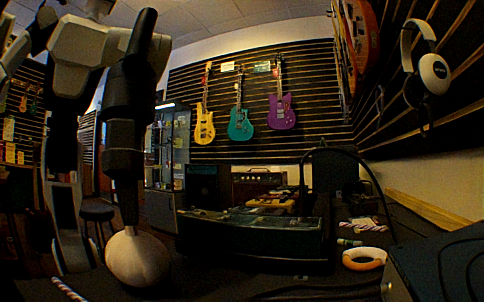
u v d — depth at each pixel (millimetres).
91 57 374
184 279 216
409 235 315
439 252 111
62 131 337
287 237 264
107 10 407
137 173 192
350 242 334
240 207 421
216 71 2730
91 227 1658
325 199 705
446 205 322
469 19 162
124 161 167
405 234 326
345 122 1797
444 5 220
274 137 2395
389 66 688
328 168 1020
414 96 350
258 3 2213
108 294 116
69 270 236
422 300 66
